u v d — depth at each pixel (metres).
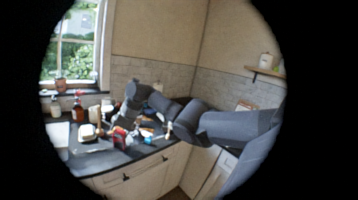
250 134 0.186
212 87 1.402
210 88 1.425
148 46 1.048
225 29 1.221
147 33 0.999
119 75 0.961
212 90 1.403
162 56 1.183
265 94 0.941
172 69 1.321
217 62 1.338
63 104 0.750
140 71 1.073
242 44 1.090
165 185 0.910
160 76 1.243
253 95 1.032
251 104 1.006
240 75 1.133
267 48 0.899
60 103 0.735
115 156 0.509
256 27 0.952
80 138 0.553
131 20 0.876
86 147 0.517
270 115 0.171
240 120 0.212
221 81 1.304
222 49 1.275
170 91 1.421
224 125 0.235
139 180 0.653
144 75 1.114
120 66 0.941
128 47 0.938
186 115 0.311
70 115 0.736
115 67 0.918
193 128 0.286
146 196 0.795
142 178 0.653
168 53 1.219
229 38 1.195
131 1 0.820
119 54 0.911
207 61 1.447
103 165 0.447
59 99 0.723
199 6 1.271
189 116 0.306
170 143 0.668
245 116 0.212
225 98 1.273
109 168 0.441
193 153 0.944
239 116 0.223
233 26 1.143
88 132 0.573
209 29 1.387
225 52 1.249
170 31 1.142
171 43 1.200
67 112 0.761
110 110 0.754
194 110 0.321
